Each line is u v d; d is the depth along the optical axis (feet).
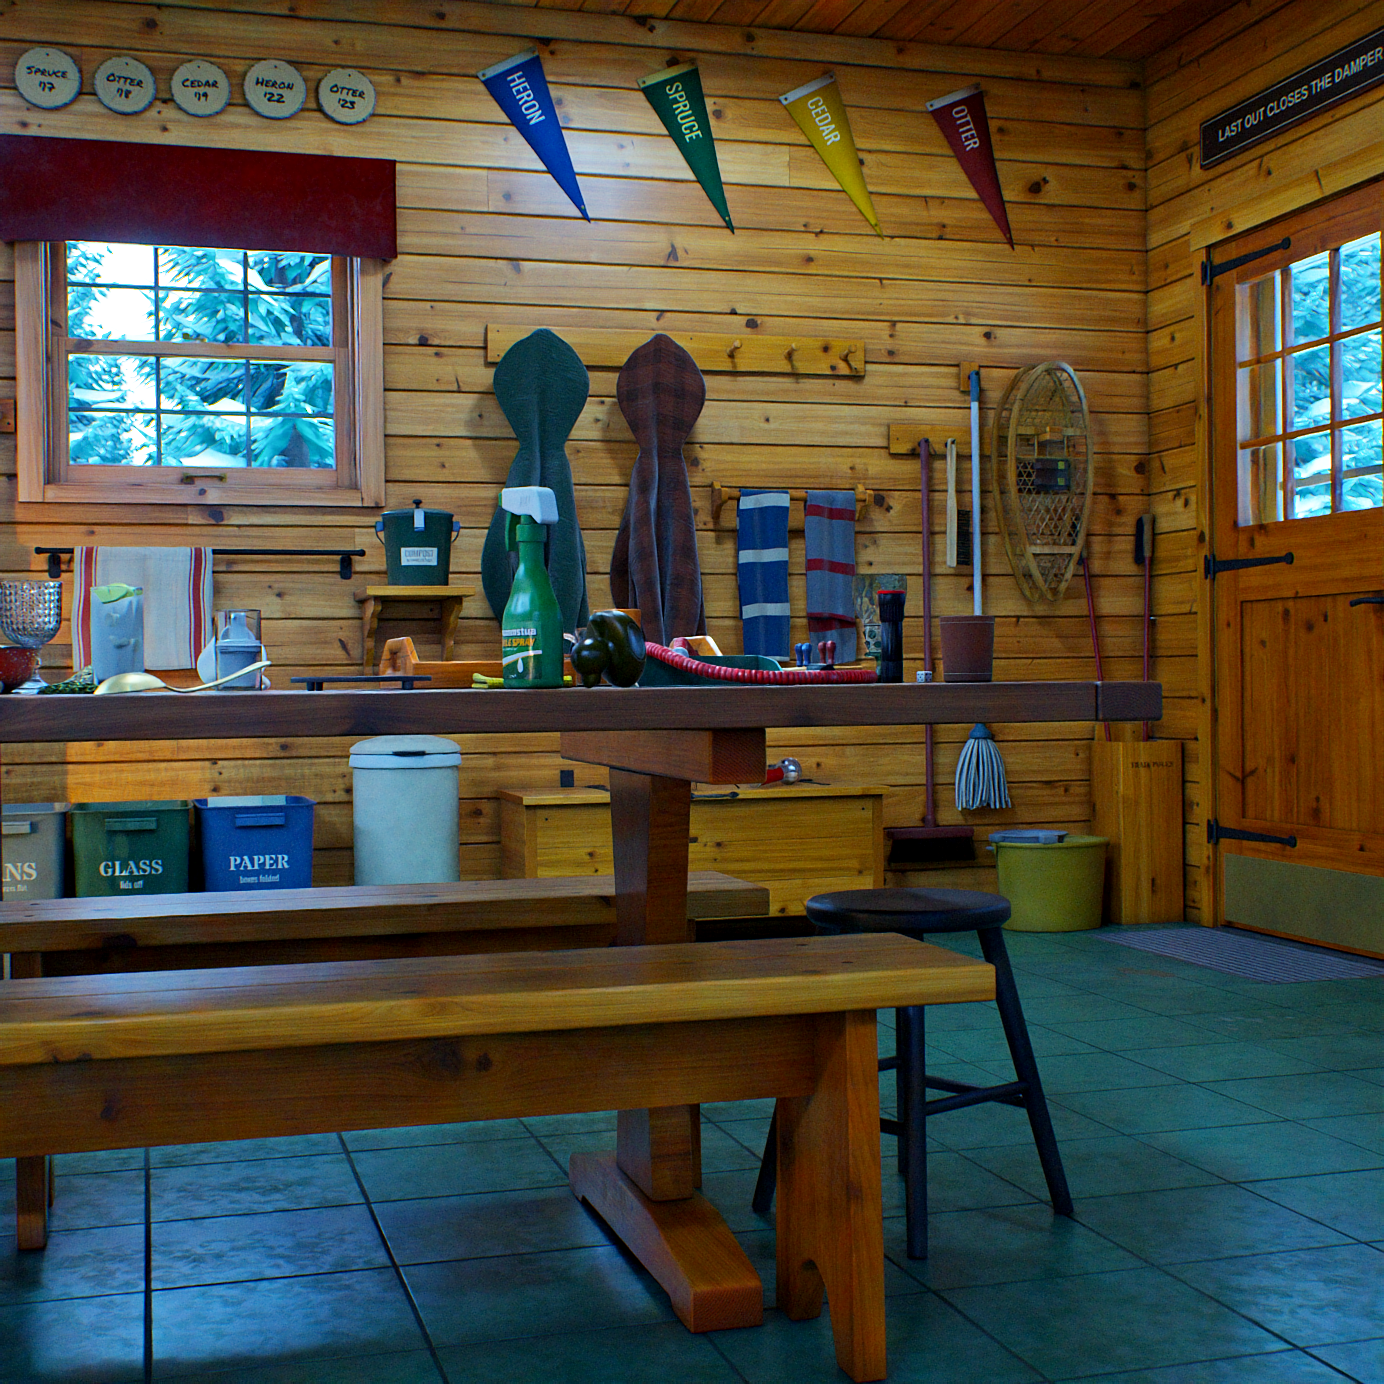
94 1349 7.091
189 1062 6.370
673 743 7.416
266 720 6.250
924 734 18.896
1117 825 18.862
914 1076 8.227
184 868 15.561
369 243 17.036
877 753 18.754
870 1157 6.687
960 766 18.773
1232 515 18.106
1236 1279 7.742
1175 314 19.053
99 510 16.656
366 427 17.251
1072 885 18.305
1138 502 19.569
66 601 16.581
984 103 19.064
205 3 16.842
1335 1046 12.537
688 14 17.920
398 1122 6.570
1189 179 18.767
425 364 17.470
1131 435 19.544
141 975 6.744
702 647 9.138
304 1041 6.062
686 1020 6.431
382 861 16.131
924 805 18.898
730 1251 7.460
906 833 18.523
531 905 8.957
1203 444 18.464
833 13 17.944
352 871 17.293
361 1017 6.113
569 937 9.443
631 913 8.191
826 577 18.237
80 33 16.601
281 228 16.801
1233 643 18.120
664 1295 7.631
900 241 18.808
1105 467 19.461
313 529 17.184
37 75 16.449
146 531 16.770
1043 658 19.336
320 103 17.144
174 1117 6.357
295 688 17.141
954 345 18.976
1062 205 19.328
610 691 6.582
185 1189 9.335
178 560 16.587
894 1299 7.549
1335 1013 13.748
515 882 9.722
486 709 6.458
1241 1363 6.801
